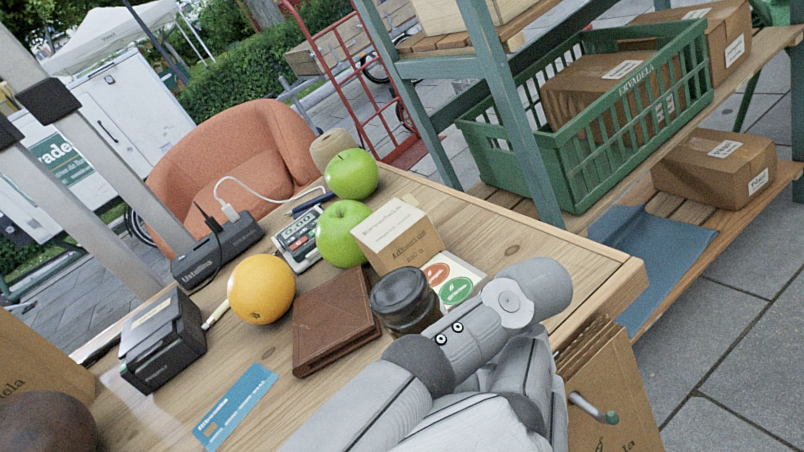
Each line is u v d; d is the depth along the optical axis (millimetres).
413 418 105
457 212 531
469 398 113
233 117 2527
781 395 889
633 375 341
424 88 3695
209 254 702
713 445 874
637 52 917
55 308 3577
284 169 2158
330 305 468
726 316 1062
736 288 1104
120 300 3042
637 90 776
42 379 538
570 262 386
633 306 1031
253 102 2493
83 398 565
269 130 2466
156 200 800
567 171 752
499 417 105
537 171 692
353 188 645
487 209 509
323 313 463
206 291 679
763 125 1517
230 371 488
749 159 1056
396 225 435
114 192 2931
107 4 32087
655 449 391
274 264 506
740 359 974
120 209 4921
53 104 688
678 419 937
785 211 1214
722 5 919
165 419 473
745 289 1093
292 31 5640
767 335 987
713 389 952
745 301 1070
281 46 5592
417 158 2615
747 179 1074
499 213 491
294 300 509
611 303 346
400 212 452
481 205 520
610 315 350
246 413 422
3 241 4746
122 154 2895
